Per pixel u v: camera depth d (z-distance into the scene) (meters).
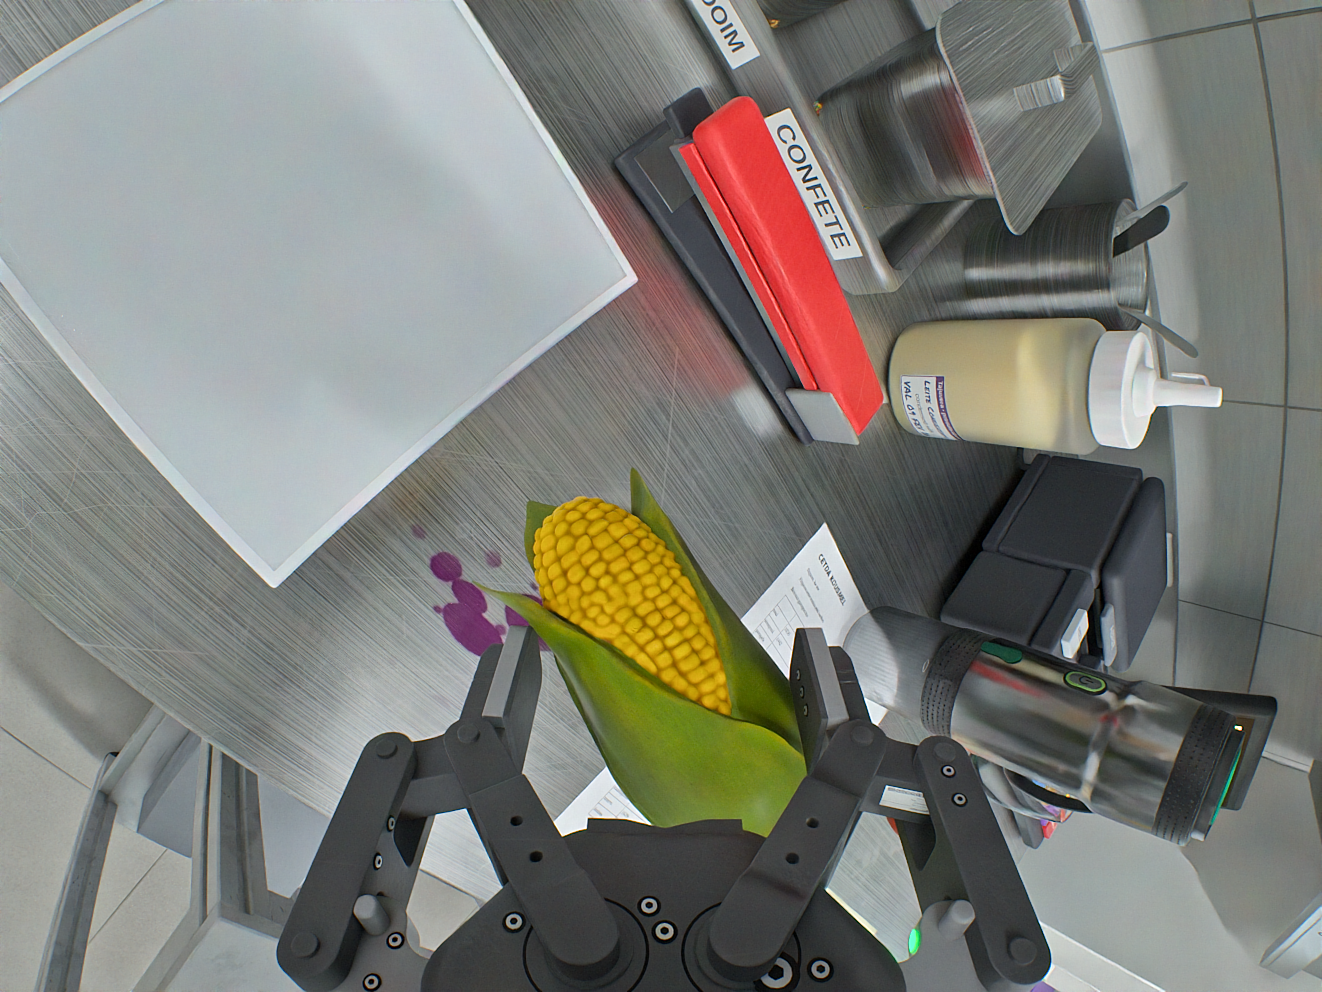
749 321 0.303
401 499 0.235
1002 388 0.317
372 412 0.212
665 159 0.260
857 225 0.300
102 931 0.854
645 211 0.269
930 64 0.234
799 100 0.263
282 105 0.171
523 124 0.219
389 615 0.240
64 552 0.168
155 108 0.149
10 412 0.151
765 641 0.362
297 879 0.839
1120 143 0.345
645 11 0.247
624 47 0.246
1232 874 0.605
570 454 0.273
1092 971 0.895
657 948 0.096
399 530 0.237
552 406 0.264
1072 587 0.404
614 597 0.166
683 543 0.185
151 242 0.159
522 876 0.102
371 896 0.101
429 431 0.225
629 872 0.110
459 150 0.209
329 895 0.100
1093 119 0.298
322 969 0.087
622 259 0.255
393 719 0.248
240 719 0.212
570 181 0.235
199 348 0.175
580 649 0.165
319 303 0.194
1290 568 0.476
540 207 0.231
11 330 0.147
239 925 0.304
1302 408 0.377
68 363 0.152
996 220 0.397
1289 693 0.570
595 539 0.172
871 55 0.324
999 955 0.090
